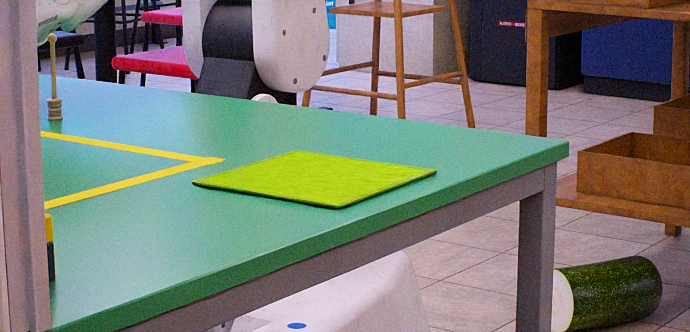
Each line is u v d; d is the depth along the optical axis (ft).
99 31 15.611
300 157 4.987
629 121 18.915
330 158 4.969
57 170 4.860
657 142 11.366
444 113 19.503
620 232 13.335
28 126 3.081
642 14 9.933
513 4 21.496
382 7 17.239
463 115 19.352
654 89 20.434
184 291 3.592
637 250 12.717
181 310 3.641
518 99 20.611
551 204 5.353
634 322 10.739
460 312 11.040
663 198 10.373
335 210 4.306
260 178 4.667
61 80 6.827
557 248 12.812
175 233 4.047
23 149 3.091
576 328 10.365
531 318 5.418
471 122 17.733
